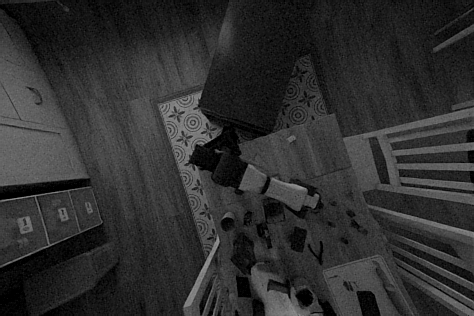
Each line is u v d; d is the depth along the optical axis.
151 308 1.546
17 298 1.400
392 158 0.970
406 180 0.938
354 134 1.548
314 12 1.576
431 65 1.551
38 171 1.256
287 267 0.796
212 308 1.536
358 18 1.569
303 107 1.559
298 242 0.744
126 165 1.575
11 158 1.175
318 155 0.804
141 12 1.600
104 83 1.593
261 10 1.133
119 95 1.589
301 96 1.561
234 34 1.133
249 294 0.702
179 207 1.560
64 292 1.312
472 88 1.543
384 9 1.567
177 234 1.555
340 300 0.788
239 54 1.130
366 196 1.536
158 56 1.591
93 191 1.574
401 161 1.227
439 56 1.552
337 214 0.797
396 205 1.531
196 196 1.558
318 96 1.559
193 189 1.559
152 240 1.557
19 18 1.609
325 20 1.573
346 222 0.796
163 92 1.584
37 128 1.339
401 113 1.546
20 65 1.431
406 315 0.747
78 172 1.473
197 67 1.583
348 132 1.550
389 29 1.563
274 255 0.798
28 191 1.426
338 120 1.553
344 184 0.800
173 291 1.545
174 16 1.595
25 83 1.401
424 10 1.561
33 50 1.601
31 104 1.372
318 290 0.792
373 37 1.563
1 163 1.136
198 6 1.594
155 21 1.597
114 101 1.588
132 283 1.553
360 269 0.789
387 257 0.791
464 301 0.763
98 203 1.572
